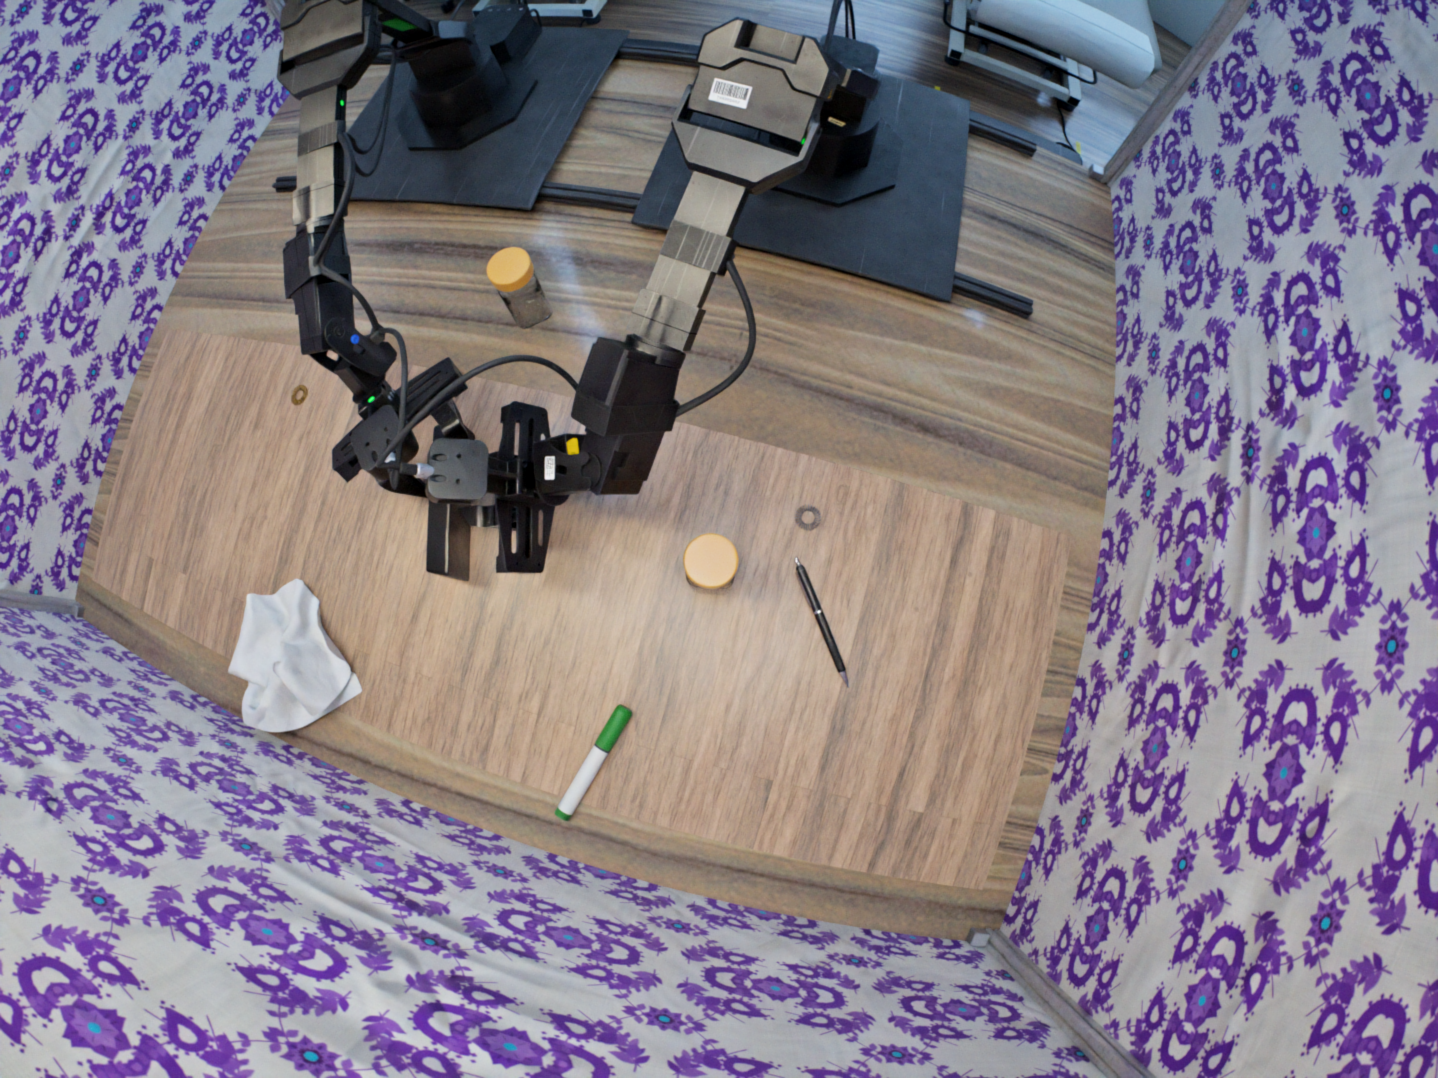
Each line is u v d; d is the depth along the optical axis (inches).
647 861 25.49
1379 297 9.85
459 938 16.02
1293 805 11.32
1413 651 8.34
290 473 27.60
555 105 28.92
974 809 25.54
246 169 30.40
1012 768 25.72
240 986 9.36
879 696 26.19
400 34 20.59
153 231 25.62
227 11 21.05
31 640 19.25
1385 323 9.74
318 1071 8.13
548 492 21.15
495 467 20.23
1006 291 27.55
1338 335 11.99
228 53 23.57
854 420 27.61
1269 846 11.67
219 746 21.74
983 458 27.38
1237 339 17.70
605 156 29.50
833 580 26.77
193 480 27.68
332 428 27.83
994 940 23.62
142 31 15.83
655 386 18.50
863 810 25.63
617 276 28.55
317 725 26.20
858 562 26.85
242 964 10.14
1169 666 19.43
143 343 28.51
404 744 26.11
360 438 19.23
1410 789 7.30
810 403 27.71
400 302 28.62
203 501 27.52
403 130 28.61
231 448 27.84
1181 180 21.38
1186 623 19.01
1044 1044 15.22
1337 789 9.86
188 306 29.12
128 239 23.83
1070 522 27.02
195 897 11.50
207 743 21.36
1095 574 26.72
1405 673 8.48
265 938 11.63
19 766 10.74
